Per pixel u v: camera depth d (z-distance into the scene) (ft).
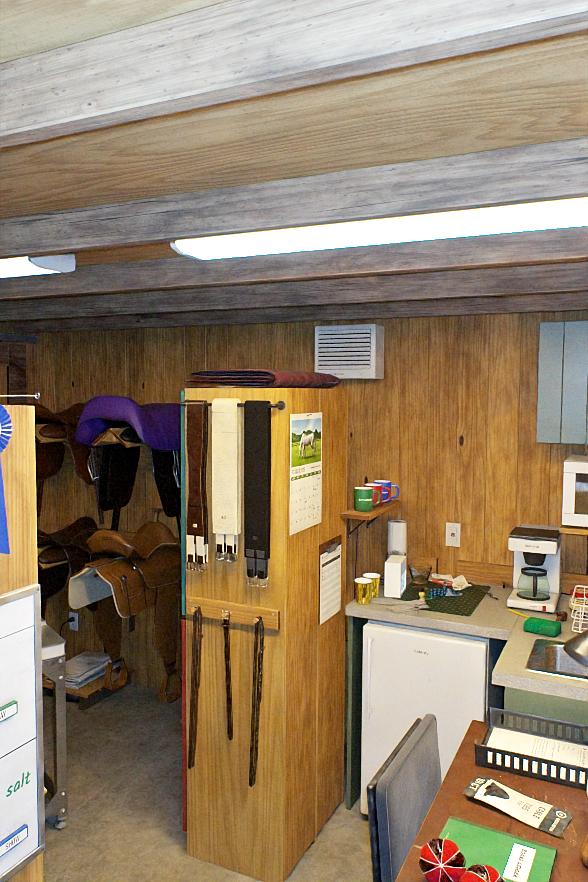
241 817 8.493
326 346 11.176
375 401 11.466
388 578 9.955
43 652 9.067
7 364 13.154
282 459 7.963
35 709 4.606
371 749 9.435
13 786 4.460
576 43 2.722
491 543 10.777
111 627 12.718
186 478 8.556
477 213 4.707
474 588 10.421
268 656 8.195
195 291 9.388
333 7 2.261
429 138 3.758
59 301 10.445
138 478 13.690
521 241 5.710
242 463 8.196
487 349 10.635
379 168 4.210
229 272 6.924
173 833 9.320
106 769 10.875
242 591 8.299
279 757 8.210
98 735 11.939
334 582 9.377
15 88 2.878
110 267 7.566
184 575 8.666
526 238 5.692
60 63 2.767
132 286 7.452
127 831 9.356
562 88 3.127
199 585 8.564
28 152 4.021
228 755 8.523
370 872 8.590
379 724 9.363
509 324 10.471
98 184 4.644
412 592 10.195
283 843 8.270
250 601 8.259
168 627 12.098
